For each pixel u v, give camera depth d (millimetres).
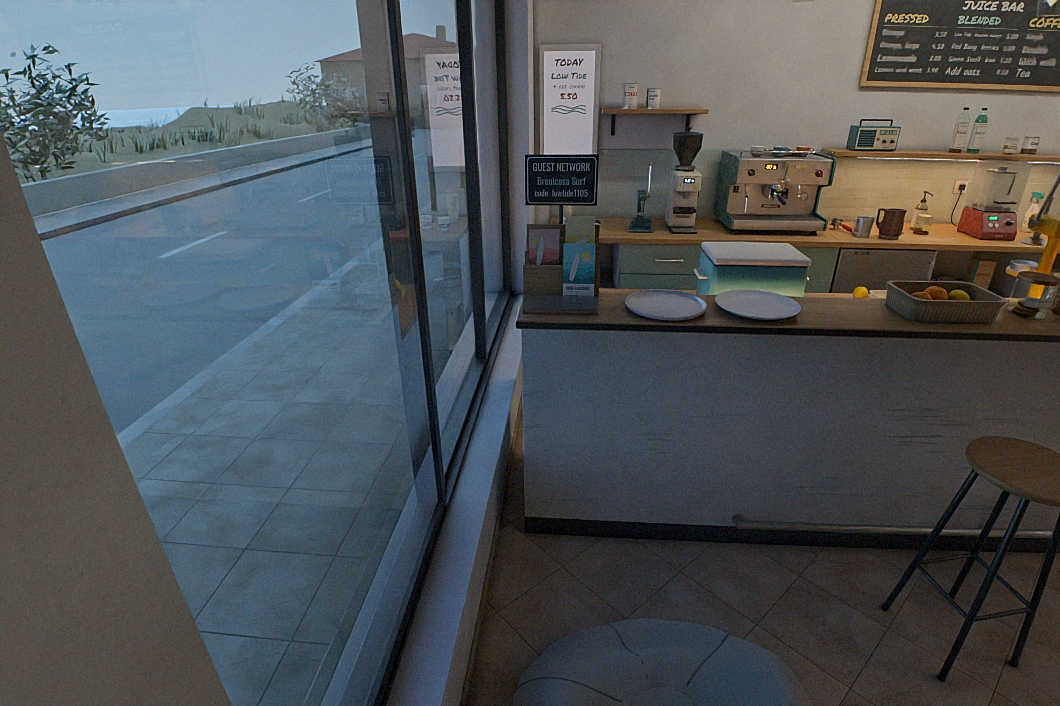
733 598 2022
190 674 439
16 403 292
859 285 3348
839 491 2119
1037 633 1832
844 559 2177
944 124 3430
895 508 2131
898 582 1886
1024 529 1973
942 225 3630
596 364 1971
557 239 1799
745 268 2021
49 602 313
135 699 379
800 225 3323
